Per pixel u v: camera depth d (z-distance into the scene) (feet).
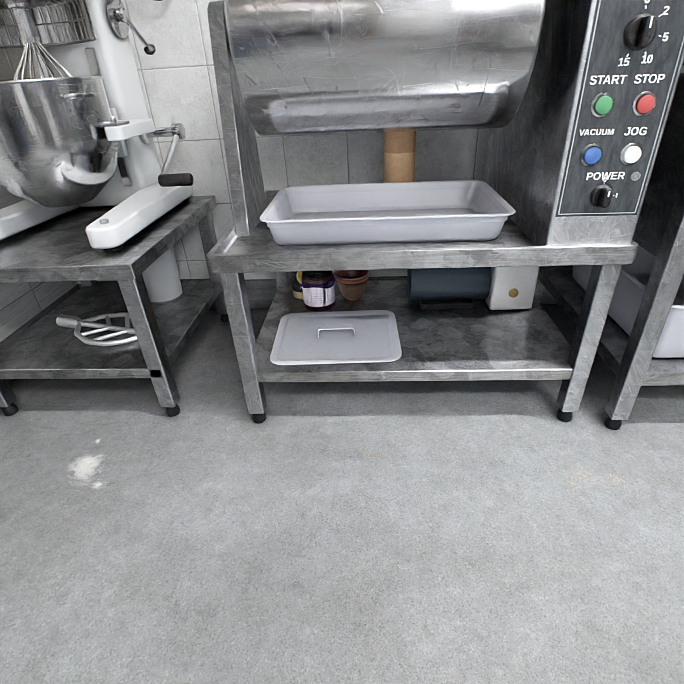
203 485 3.136
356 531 2.769
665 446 3.247
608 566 2.492
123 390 4.148
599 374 4.037
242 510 2.941
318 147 4.477
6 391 3.796
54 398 4.085
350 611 2.353
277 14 2.385
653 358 3.269
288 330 3.921
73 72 3.639
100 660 2.187
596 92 2.289
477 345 3.590
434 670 2.097
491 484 3.033
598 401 3.717
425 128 3.064
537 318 3.925
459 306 4.113
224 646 2.228
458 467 3.177
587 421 3.517
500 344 3.588
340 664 2.138
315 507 2.937
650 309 2.853
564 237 2.709
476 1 2.314
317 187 3.783
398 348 3.567
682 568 2.455
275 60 2.522
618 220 2.638
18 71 3.010
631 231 2.669
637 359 3.048
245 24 2.413
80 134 3.111
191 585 2.511
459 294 4.056
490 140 3.951
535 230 2.911
